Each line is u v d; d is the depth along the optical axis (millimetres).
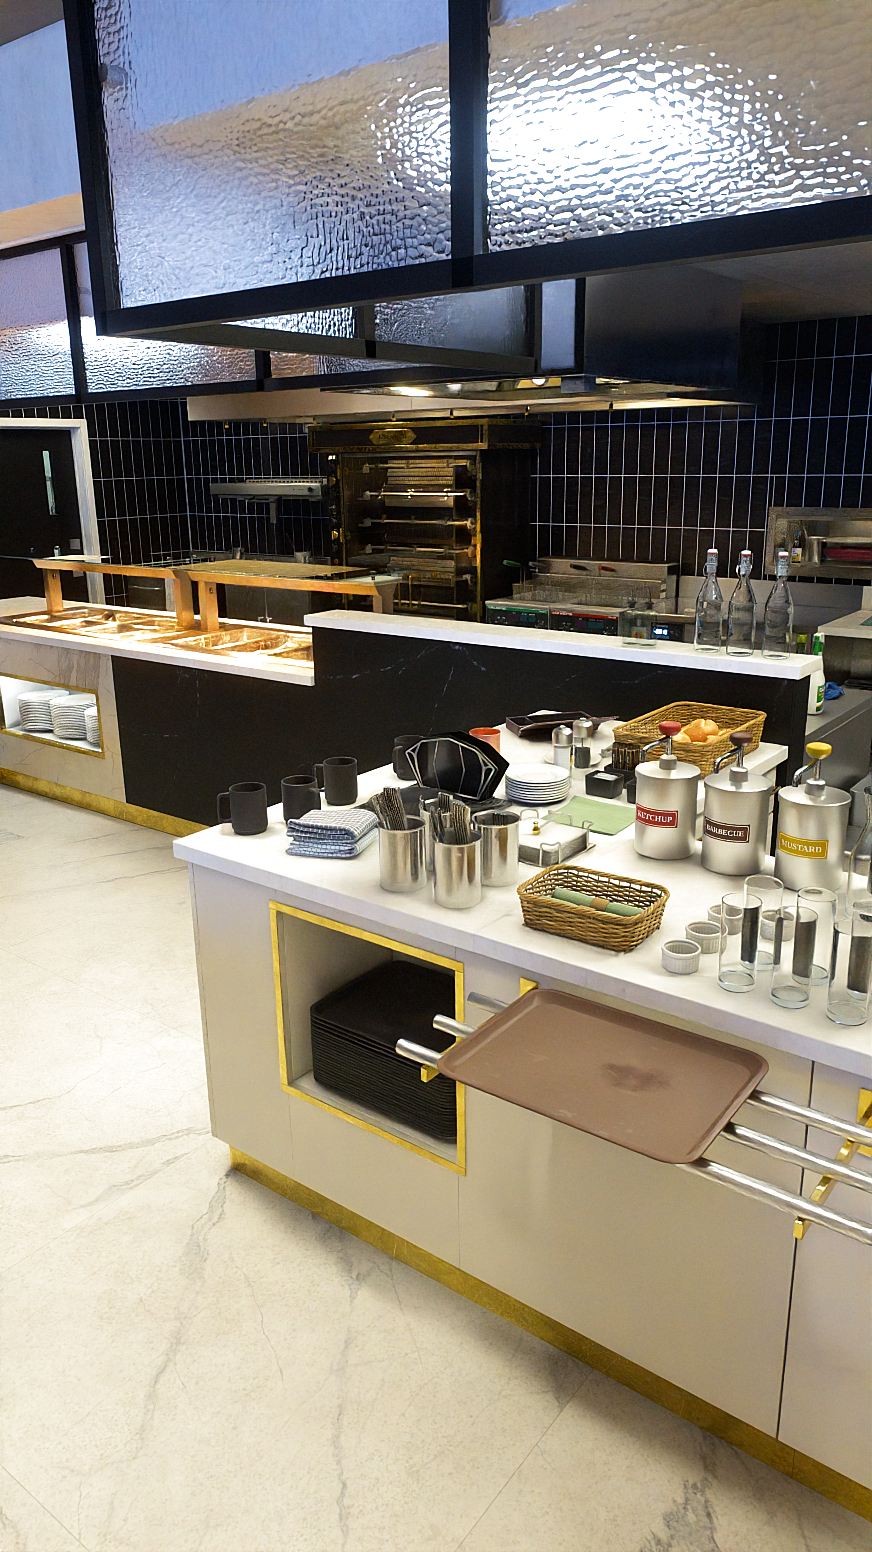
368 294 1783
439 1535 1809
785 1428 1845
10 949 4016
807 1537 1796
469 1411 2043
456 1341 2205
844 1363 1741
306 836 2377
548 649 3622
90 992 3681
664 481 6446
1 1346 2211
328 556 8246
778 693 3191
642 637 6041
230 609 8037
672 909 2074
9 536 7975
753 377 5833
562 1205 2039
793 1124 1694
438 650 3938
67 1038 3389
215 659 4749
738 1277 1829
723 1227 1823
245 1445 1980
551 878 2094
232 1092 2621
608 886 2059
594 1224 2001
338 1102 2407
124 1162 2785
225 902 2456
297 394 6473
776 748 3184
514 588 6646
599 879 2225
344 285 1809
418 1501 1869
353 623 4134
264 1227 2541
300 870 2300
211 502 8899
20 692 6011
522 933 1980
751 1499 1863
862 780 3811
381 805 2202
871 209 1302
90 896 4494
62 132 3922
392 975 2613
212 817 4990
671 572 6437
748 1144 1504
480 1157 2144
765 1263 1789
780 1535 1800
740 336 5617
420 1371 2134
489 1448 1966
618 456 6589
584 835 2390
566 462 6815
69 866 4831
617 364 3703
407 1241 2394
